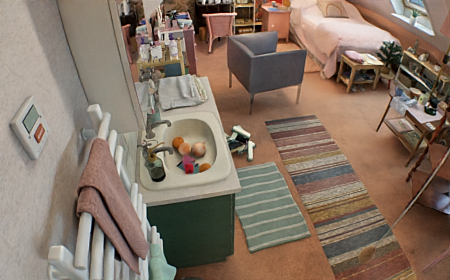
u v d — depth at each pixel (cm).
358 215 194.1
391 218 188.6
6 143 33.2
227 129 280.5
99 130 60.4
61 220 47.6
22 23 38.2
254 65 255.1
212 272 167.7
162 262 94.9
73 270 35.6
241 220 197.5
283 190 217.3
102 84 71.5
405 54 324.4
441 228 173.3
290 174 230.9
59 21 55.1
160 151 119.6
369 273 156.5
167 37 272.4
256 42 299.2
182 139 148.8
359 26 349.9
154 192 113.8
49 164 46.9
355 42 317.1
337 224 189.9
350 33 323.9
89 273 40.8
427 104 224.0
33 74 43.1
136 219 72.1
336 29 335.6
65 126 57.0
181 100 164.8
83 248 37.7
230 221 135.3
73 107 62.9
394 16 334.6
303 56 267.6
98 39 62.4
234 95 330.0
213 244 150.7
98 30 60.7
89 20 58.3
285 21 440.7
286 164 240.1
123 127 83.4
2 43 32.3
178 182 116.1
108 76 70.3
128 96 76.2
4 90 33.4
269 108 307.3
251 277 164.0
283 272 165.3
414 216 186.8
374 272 156.4
